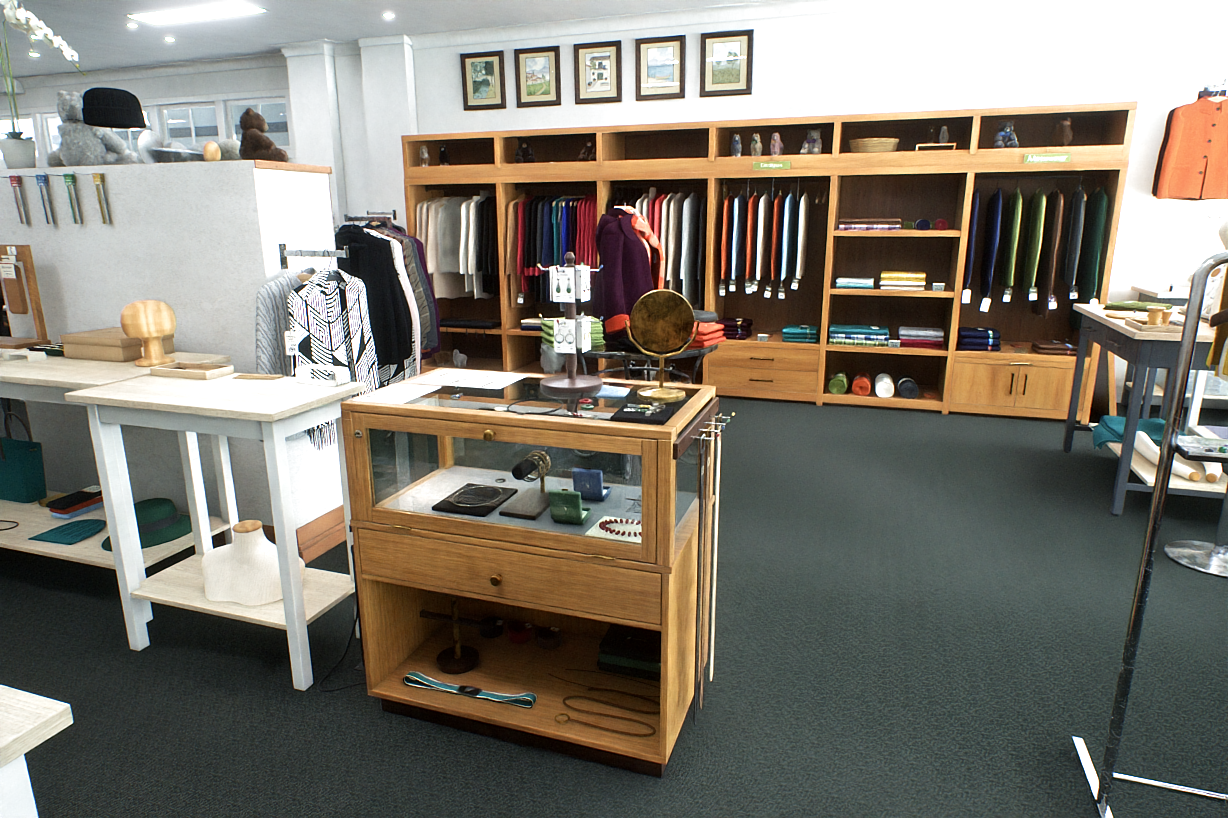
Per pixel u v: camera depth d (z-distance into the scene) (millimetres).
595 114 6686
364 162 7561
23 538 2951
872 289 5542
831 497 3931
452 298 6944
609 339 4230
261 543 2498
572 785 1952
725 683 2374
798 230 6135
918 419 5415
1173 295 5048
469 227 6590
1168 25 5232
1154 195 5389
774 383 5903
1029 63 5547
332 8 6086
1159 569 3115
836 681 2380
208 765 2031
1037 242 5111
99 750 2091
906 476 4239
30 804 842
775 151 5590
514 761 2039
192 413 2179
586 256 6171
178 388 2399
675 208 5924
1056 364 5225
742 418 5471
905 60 5803
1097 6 5336
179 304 3084
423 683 2209
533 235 6317
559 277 2052
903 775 1980
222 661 2508
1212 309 3501
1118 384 5844
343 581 2586
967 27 5620
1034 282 5155
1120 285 5686
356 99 7425
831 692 2326
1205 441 1632
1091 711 2230
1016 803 1884
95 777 1990
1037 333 5742
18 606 2873
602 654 2273
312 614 2372
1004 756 2047
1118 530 3500
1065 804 1879
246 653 2553
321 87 7364
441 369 2416
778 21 6029
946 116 5097
